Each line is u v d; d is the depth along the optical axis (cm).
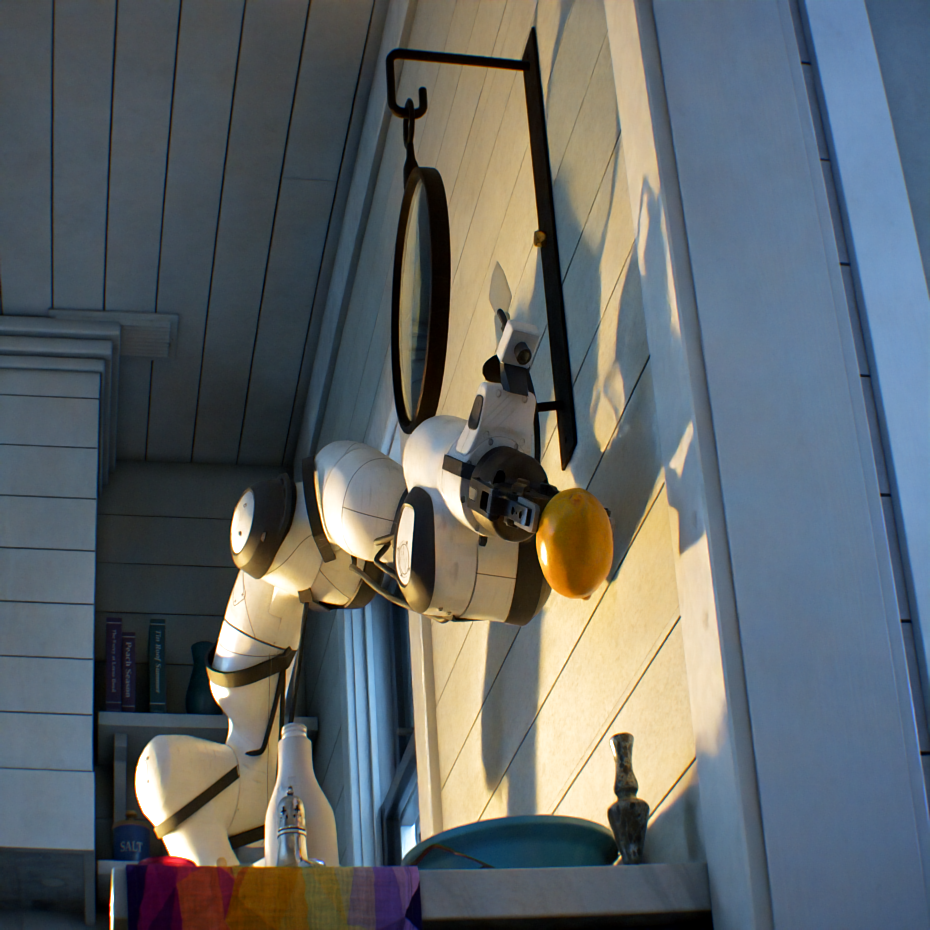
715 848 144.1
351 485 198.9
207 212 377.7
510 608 182.9
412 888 138.8
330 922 135.9
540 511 156.4
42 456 393.3
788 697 143.7
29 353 401.5
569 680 198.3
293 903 135.8
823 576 149.4
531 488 168.4
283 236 387.5
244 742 224.8
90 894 383.7
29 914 402.1
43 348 401.4
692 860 155.1
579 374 197.5
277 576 212.3
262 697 220.7
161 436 452.2
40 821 357.8
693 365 155.9
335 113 355.1
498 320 204.5
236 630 220.6
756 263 161.9
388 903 137.7
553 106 211.8
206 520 458.6
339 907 136.6
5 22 322.0
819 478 153.5
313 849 161.4
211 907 134.1
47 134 350.4
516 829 162.4
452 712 262.1
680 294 158.8
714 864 144.1
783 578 148.3
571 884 142.6
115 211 373.9
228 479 465.0
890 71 199.0
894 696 146.1
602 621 186.0
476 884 140.7
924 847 141.3
